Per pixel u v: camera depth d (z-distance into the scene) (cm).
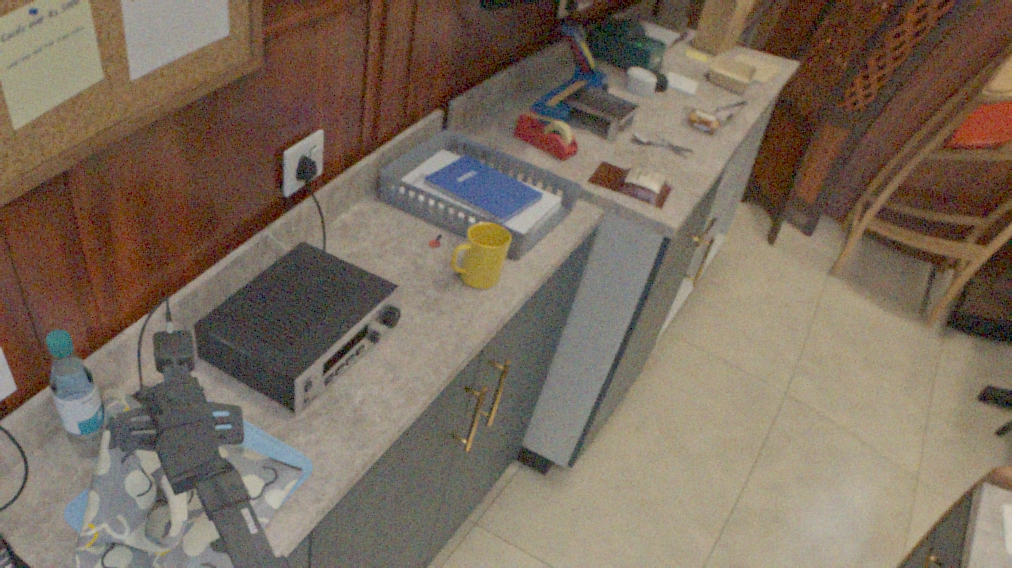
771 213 310.1
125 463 109.3
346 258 150.1
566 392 208.7
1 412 115.7
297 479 115.4
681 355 269.9
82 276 114.8
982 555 126.6
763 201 315.2
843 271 311.5
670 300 217.1
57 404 110.9
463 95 175.3
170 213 122.9
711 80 214.7
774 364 269.5
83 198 107.0
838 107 279.4
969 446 251.3
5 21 78.1
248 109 124.3
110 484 109.6
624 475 237.4
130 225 117.2
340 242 153.1
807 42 270.3
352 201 159.0
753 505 231.6
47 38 84.4
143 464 108.6
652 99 200.3
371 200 161.9
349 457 120.9
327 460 120.5
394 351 135.0
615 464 239.9
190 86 108.0
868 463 243.7
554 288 161.3
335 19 128.0
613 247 172.6
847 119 279.7
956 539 136.5
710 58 229.5
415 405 127.6
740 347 273.9
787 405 257.5
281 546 110.9
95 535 106.3
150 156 112.9
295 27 121.4
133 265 122.3
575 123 186.0
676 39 237.7
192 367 90.5
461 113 177.3
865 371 271.6
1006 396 260.0
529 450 234.1
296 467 116.4
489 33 174.0
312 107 137.6
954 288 279.8
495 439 191.1
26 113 89.1
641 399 256.6
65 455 120.3
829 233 330.1
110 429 112.1
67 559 109.2
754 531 225.9
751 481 237.1
